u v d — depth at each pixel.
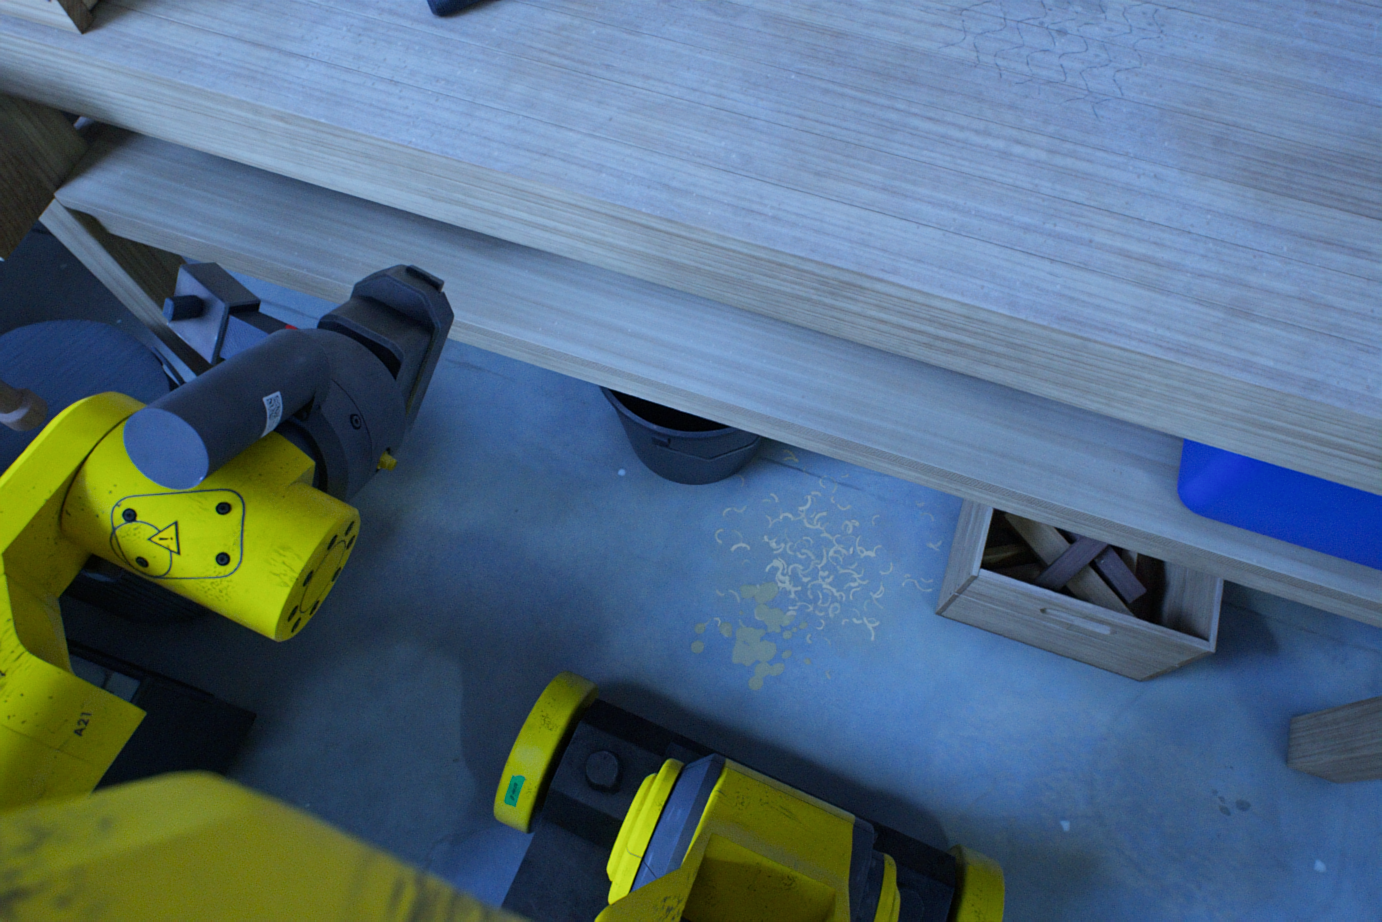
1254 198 0.534
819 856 0.613
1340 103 0.563
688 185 0.539
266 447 0.408
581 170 0.544
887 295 0.524
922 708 1.297
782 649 1.331
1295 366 0.489
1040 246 0.521
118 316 1.562
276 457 0.405
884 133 0.554
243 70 0.576
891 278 0.512
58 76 0.616
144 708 0.985
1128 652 1.224
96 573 0.410
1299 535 0.781
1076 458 0.839
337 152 0.584
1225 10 0.595
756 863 0.581
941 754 1.272
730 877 0.583
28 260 1.609
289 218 0.951
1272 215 0.529
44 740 0.332
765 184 0.539
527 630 1.343
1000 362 0.544
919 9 0.596
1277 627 1.342
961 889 1.039
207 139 0.623
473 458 1.454
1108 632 1.193
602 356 0.884
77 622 1.350
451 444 1.464
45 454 0.365
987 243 0.522
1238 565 0.810
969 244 0.522
